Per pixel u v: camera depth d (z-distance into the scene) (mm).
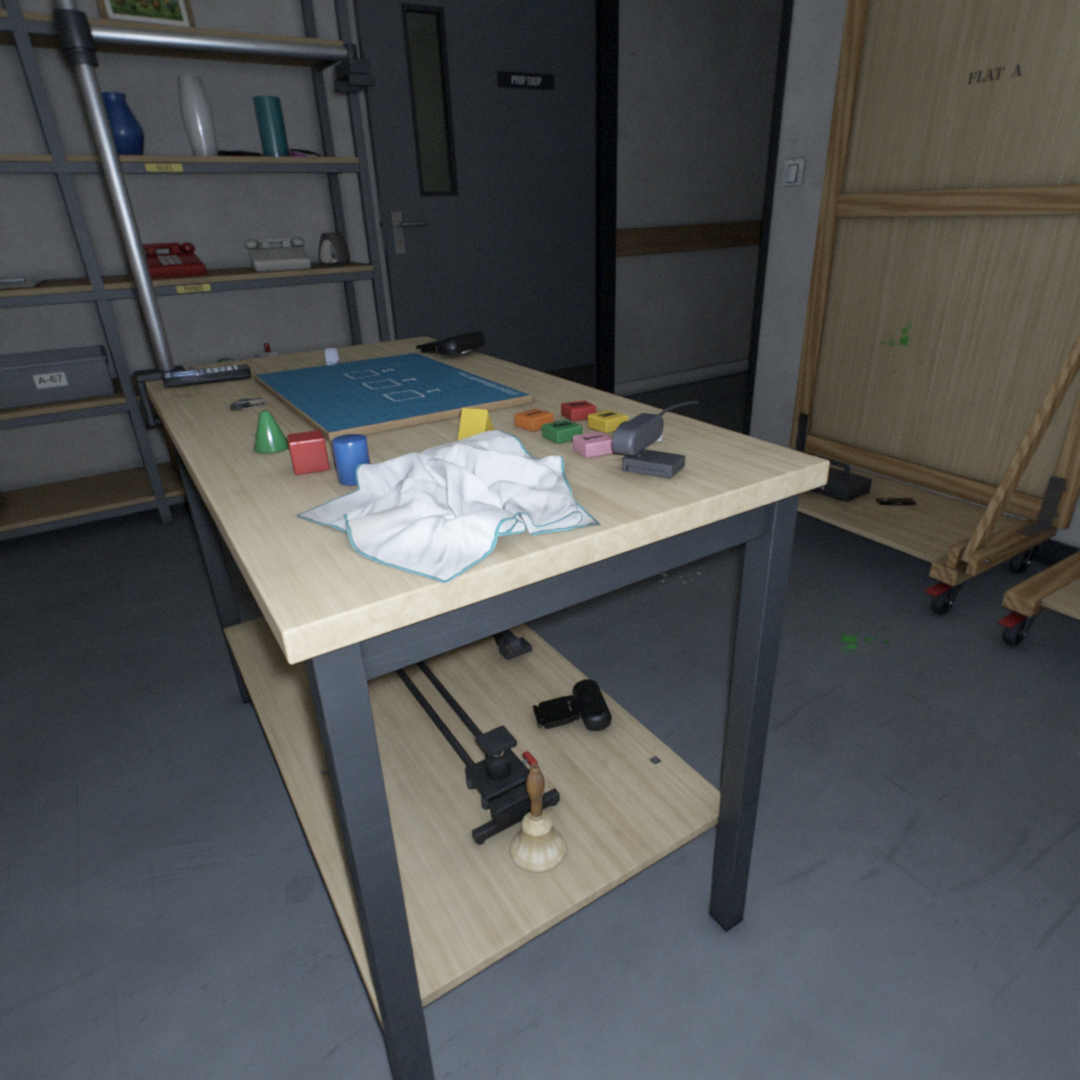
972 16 1956
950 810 1343
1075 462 1998
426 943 903
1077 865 1229
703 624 1954
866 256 2381
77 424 2833
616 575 723
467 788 1140
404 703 1341
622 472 791
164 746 1579
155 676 1822
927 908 1163
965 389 2218
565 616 2016
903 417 2415
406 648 613
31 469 2804
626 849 1022
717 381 4546
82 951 1147
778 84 2558
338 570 598
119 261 2721
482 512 620
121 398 2509
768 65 4020
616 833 1049
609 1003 1041
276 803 1415
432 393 1110
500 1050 989
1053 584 1790
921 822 1320
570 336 3762
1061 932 1121
